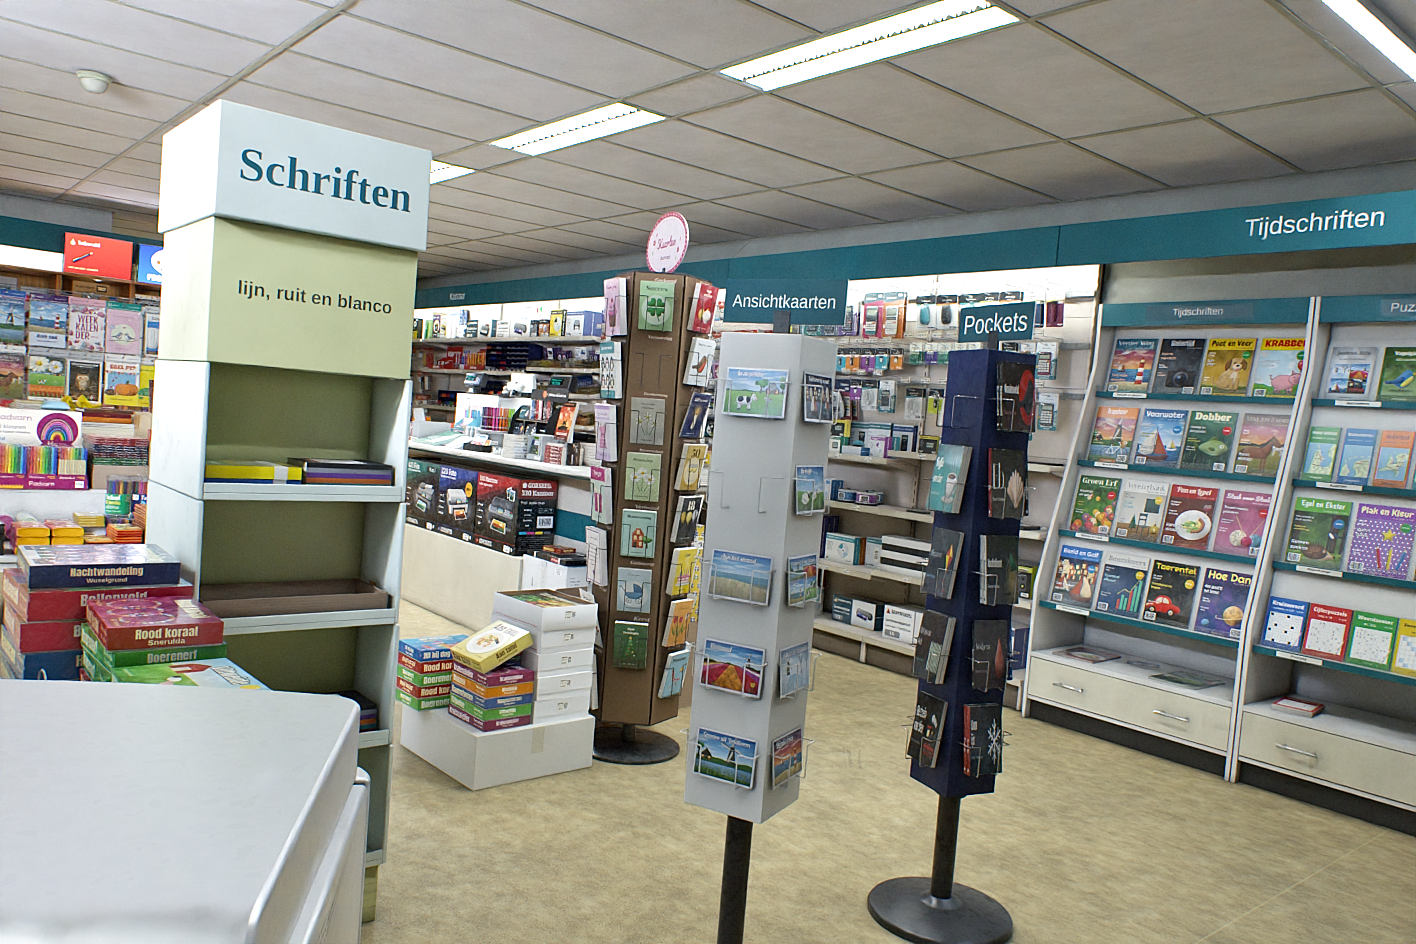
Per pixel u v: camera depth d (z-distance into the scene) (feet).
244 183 7.378
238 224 7.463
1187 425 15.927
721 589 7.390
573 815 11.137
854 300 20.604
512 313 32.445
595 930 8.718
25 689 3.810
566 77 13.559
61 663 6.625
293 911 2.784
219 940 2.295
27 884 2.384
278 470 7.868
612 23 11.538
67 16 12.767
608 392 12.875
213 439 8.142
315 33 12.653
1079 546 16.524
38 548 7.145
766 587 7.219
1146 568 15.602
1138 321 16.489
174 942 2.275
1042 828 11.869
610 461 12.965
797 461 7.236
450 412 35.536
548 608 12.134
